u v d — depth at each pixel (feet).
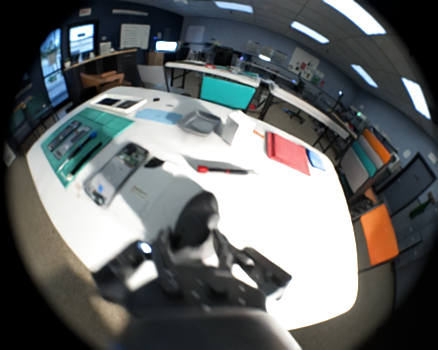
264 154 1.127
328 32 4.035
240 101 2.599
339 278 0.508
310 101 4.533
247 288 0.189
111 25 3.356
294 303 0.410
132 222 0.516
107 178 0.583
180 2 3.736
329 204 0.955
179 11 7.600
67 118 0.770
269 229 0.693
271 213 0.766
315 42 7.338
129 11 3.371
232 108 3.849
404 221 3.080
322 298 0.417
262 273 0.259
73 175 0.494
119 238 0.446
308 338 1.027
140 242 0.281
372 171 1.547
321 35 5.161
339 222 0.851
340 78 11.121
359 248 3.240
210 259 0.524
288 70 13.706
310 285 0.485
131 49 4.459
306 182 1.048
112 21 3.073
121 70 4.474
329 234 0.747
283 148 1.231
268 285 0.214
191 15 9.373
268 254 0.594
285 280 0.202
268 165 1.046
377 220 1.241
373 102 8.244
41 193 0.285
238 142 1.059
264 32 10.484
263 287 0.208
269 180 0.941
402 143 4.407
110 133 0.816
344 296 0.398
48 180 0.366
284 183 0.960
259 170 0.979
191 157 0.888
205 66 3.840
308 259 0.599
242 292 0.178
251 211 0.743
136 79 6.019
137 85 7.024
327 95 13.996
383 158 1.294
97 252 0.351
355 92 11.231
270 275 0.226
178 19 9.448
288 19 5.330
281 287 0.199
